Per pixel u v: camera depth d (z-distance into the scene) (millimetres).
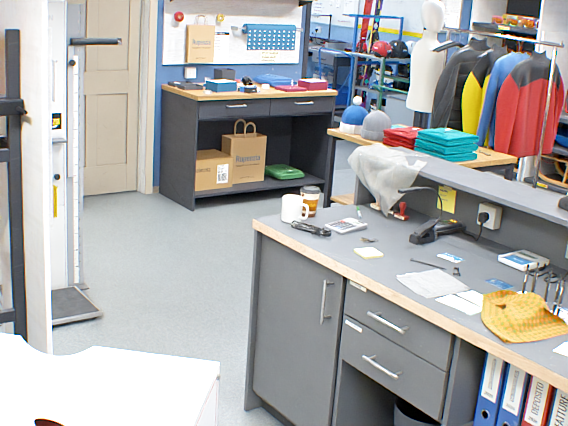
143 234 5493
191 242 5405
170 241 5394
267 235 3057
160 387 1522
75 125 4248
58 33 3987
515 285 2613
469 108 5434
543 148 5327
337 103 10206
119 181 6411
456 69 5424
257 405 3398
